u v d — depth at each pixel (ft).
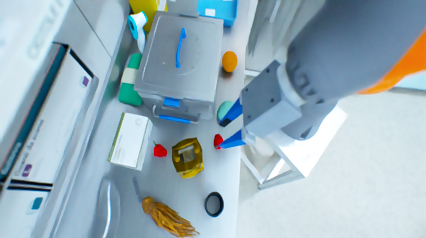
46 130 1.235
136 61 2.441
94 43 1.906
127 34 2.441
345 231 4.447
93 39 1.887
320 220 4.522
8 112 0.490
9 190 1.064
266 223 4.511
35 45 0.537
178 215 1.875
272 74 0.965
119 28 2.326
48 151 1.266
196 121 2.051
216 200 1.916
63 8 0.613
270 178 4.003
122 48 2.354
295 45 0.789
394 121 5.327
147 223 1.855
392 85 1.664
